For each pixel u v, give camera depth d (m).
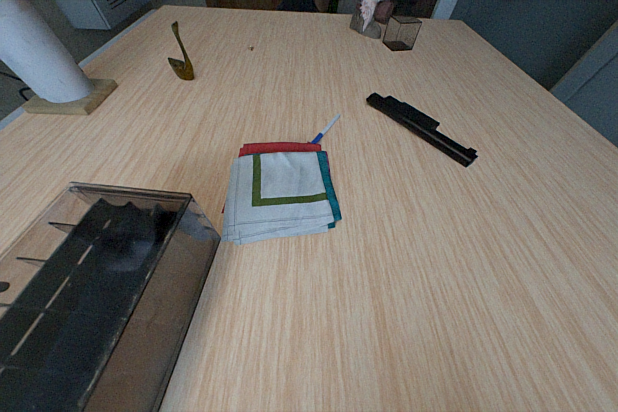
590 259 0.316
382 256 0.306
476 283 0.289
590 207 0.372
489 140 0.467
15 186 0.350
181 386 0.218
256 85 0.562
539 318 0.267
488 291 0.284
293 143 0.409
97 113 0.468
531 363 0.240
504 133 0.484
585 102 0.736
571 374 0.236
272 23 0.833
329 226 0.325
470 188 0.386
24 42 0.377
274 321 0.254
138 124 0.452
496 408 0.218
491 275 0.296
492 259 0.310
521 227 0.343
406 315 0.263
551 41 0.962
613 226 0.351
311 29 0.812
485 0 1.299
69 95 0.454
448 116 0.514
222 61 0.633
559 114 0.538
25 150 0.397
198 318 0.253
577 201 0.378
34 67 0.403
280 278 0.283
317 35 0.780
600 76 0.699
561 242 0.330
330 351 0.239
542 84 0.992
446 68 0.664
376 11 0.755
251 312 0.259
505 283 0.290
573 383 0.232
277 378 0.224
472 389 0.225
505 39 1.175
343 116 0.498
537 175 0.411
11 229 0.307
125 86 0.535
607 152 0.460
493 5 1.246
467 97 0.569
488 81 0.626
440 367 0.235
